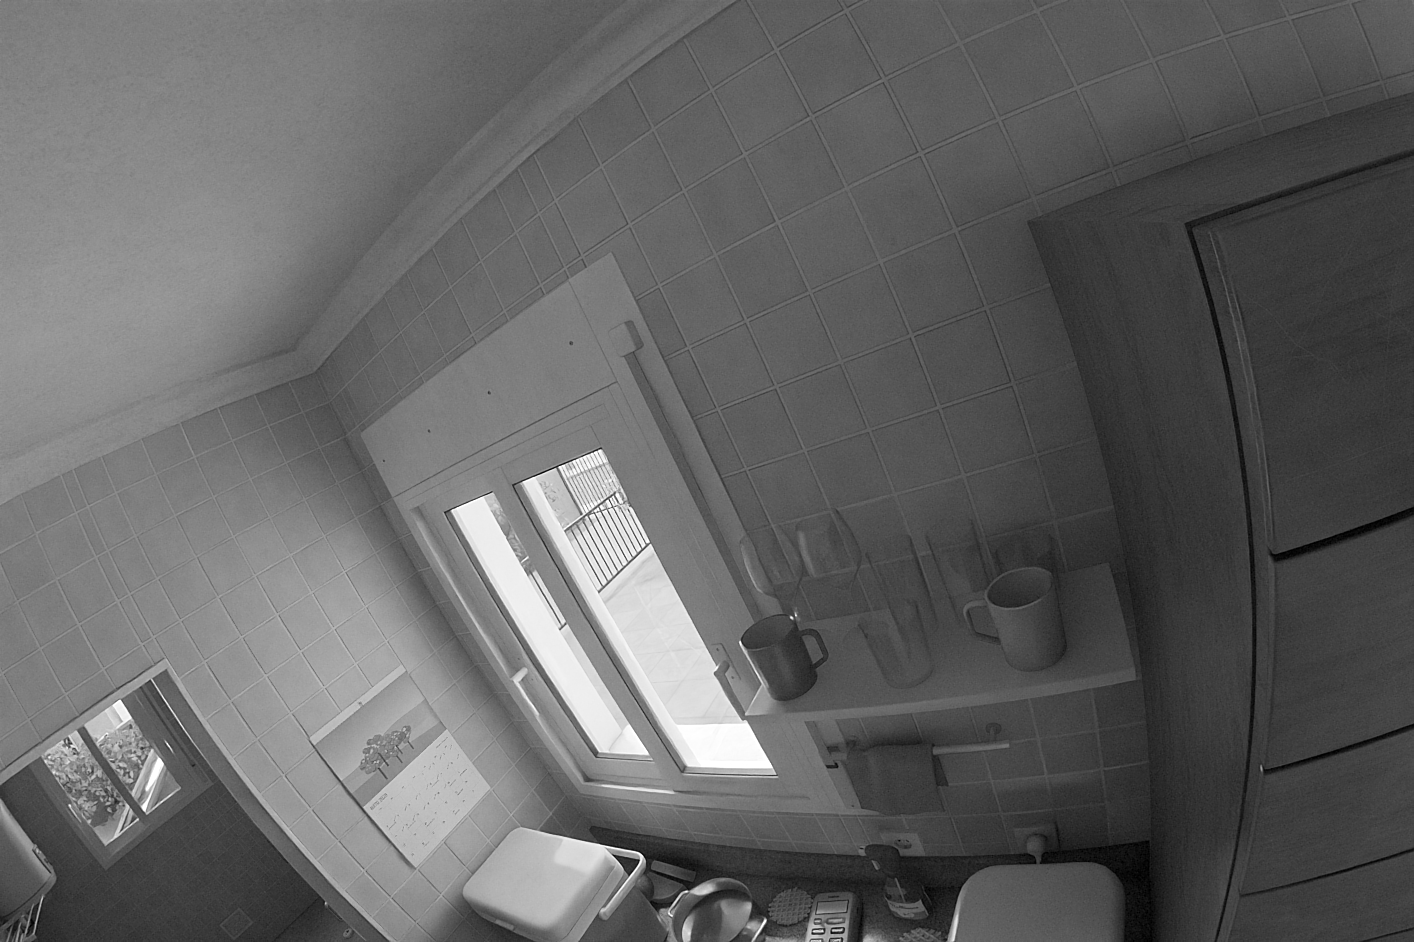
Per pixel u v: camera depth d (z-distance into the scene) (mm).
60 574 729
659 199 774
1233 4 370
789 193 697
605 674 1252
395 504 1362
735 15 627
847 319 730
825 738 1024
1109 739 775
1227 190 136
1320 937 131
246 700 989
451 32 525
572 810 1581
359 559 1309
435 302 1037
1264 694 131
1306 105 375
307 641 1144
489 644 1412
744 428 857
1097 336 357
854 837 1118
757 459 868
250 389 1163
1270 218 90
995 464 714
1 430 569
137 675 814
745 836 1282
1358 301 84
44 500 728
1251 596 136
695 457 907
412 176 810
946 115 580
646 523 1022
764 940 1103
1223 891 176
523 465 1104
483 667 1477
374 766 1169
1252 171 157
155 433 961
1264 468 110
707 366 844
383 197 823
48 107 249
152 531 917
